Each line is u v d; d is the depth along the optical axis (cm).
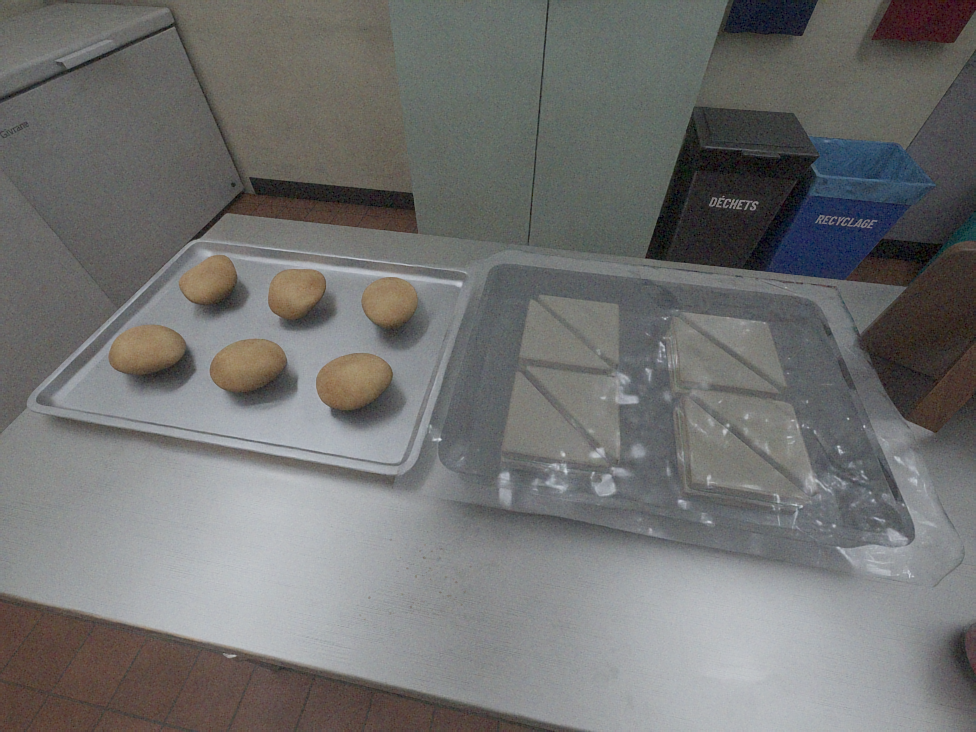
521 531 43.1
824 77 170.1
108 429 50.5
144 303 62.6
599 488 40.1
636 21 133.3
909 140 180.1
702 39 133.6
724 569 40.8
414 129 169.3
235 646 37.1
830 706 34.4
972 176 185.4
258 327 60.3
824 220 170.2
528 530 43.1
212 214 233.3
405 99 161.9
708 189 166.5
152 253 201.9
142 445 49.2
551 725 33.8
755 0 153.9
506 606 38.9
